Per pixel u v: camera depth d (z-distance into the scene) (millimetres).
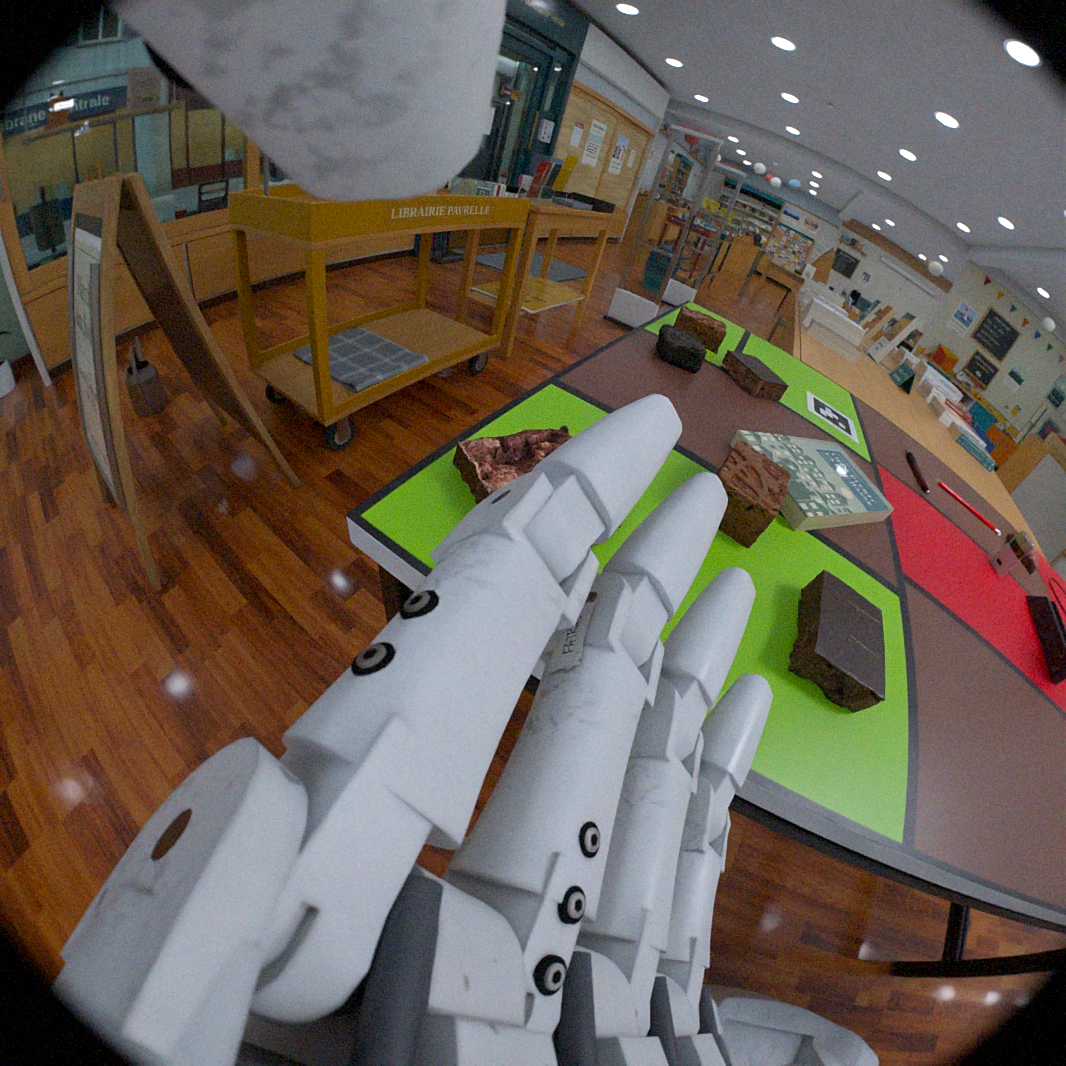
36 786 408
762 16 1459
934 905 642
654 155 6346
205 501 1080
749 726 69
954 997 386
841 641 202
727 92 3485
